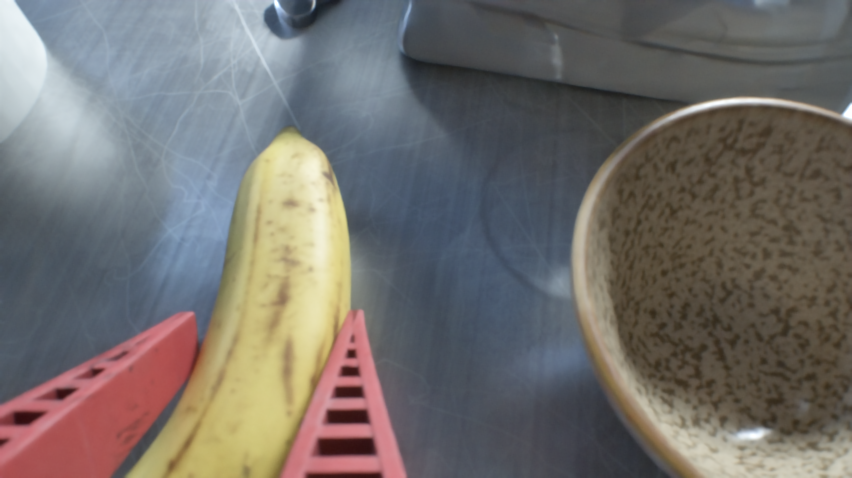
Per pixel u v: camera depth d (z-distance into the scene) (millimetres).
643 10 177
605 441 160
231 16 240
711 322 173
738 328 172
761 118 149
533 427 162
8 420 94
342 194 198
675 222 165
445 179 202
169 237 189
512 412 164
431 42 214
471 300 180
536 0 187
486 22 201
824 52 187
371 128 213
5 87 201
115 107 215
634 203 152
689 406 160
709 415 159
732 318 173
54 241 187
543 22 196
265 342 134
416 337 174
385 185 200
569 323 177
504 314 178
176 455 123
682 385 163
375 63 229
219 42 233
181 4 244
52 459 90
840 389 154
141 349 123
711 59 192
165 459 123
